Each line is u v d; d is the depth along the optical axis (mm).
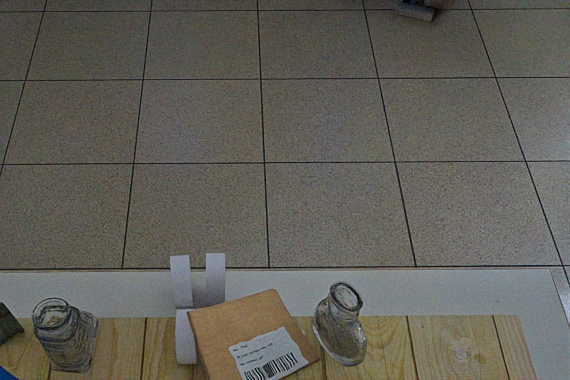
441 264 1554
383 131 1811
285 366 537
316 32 2065
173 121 1835
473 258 1564
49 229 1617
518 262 1557
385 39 2044
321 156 1757
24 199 1672
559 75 1945
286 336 551
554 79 1934
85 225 1624
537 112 1854
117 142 1788
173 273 530
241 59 1989
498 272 599
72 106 1871
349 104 1874
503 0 2160
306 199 1671
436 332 561
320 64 1975
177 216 1640
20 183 1704
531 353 552
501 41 2037
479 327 564
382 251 1577
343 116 1846
